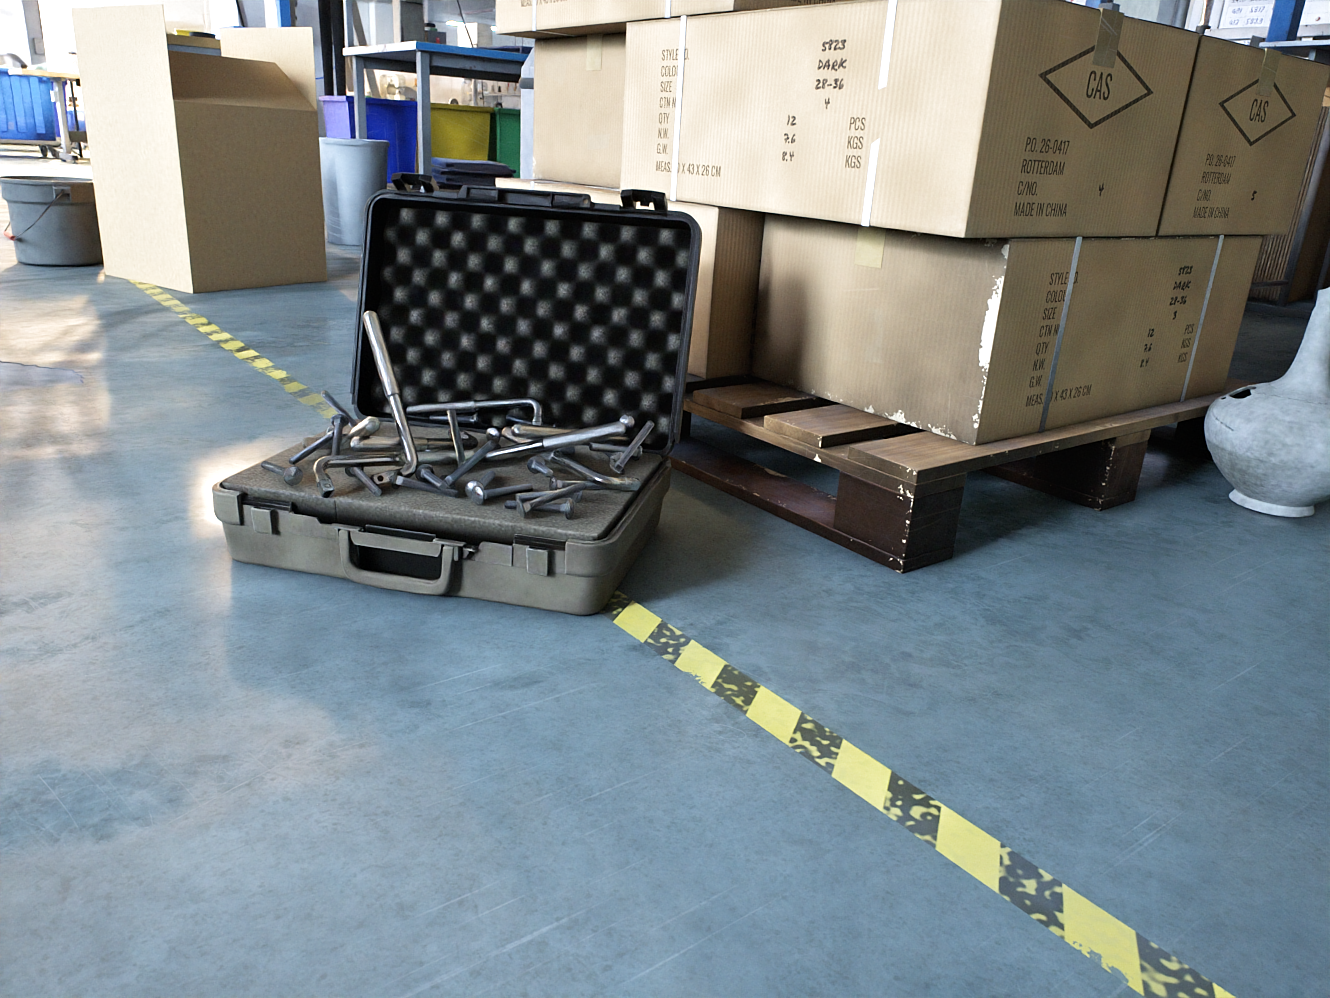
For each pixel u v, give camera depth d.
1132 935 0.650
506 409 1.361
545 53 1.893
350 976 0.582
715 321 1.506
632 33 1.543
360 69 4.454
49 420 1.578
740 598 1.103
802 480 1.513
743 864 0.693
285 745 0.794
